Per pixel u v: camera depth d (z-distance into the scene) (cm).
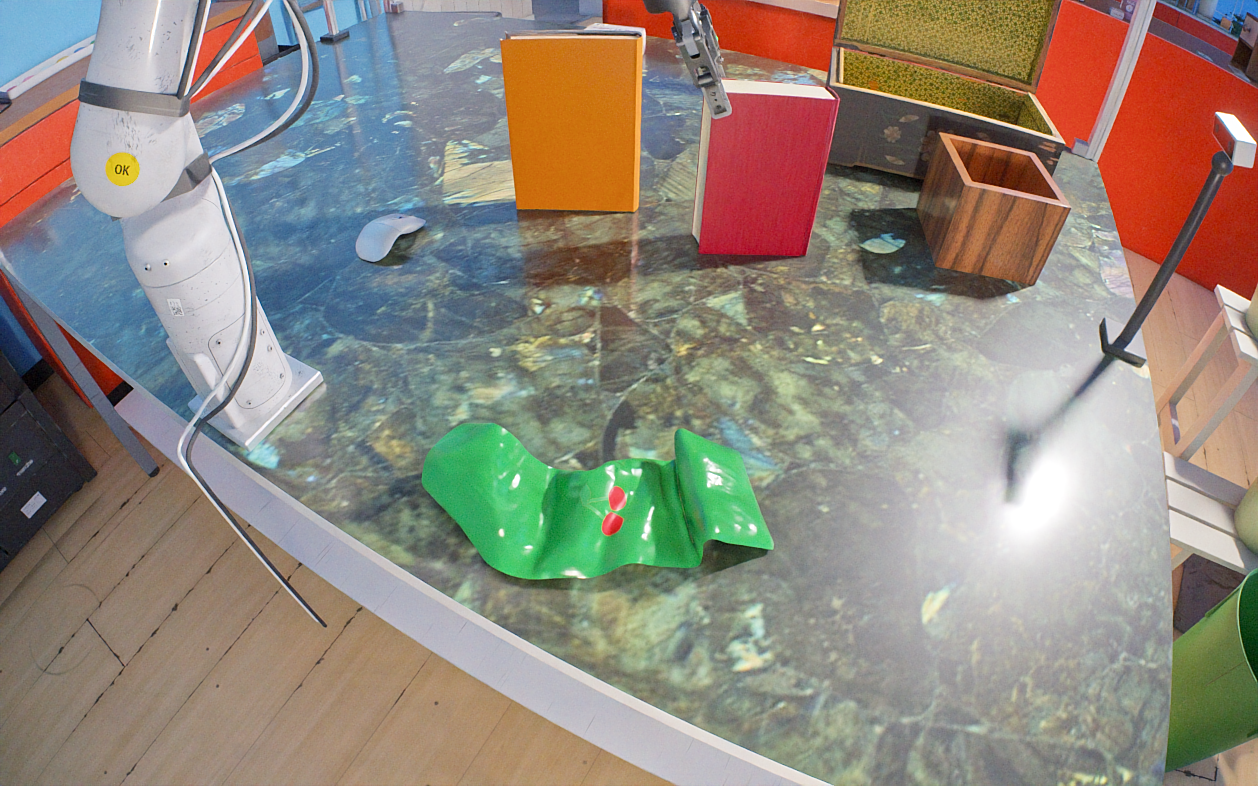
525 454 52.4
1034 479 54.3
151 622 117.3
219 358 51.5
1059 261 79.8
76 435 152.9
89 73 31.5
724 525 47.4
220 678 110.6
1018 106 95.0
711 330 68.2
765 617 46.3
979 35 92.8
